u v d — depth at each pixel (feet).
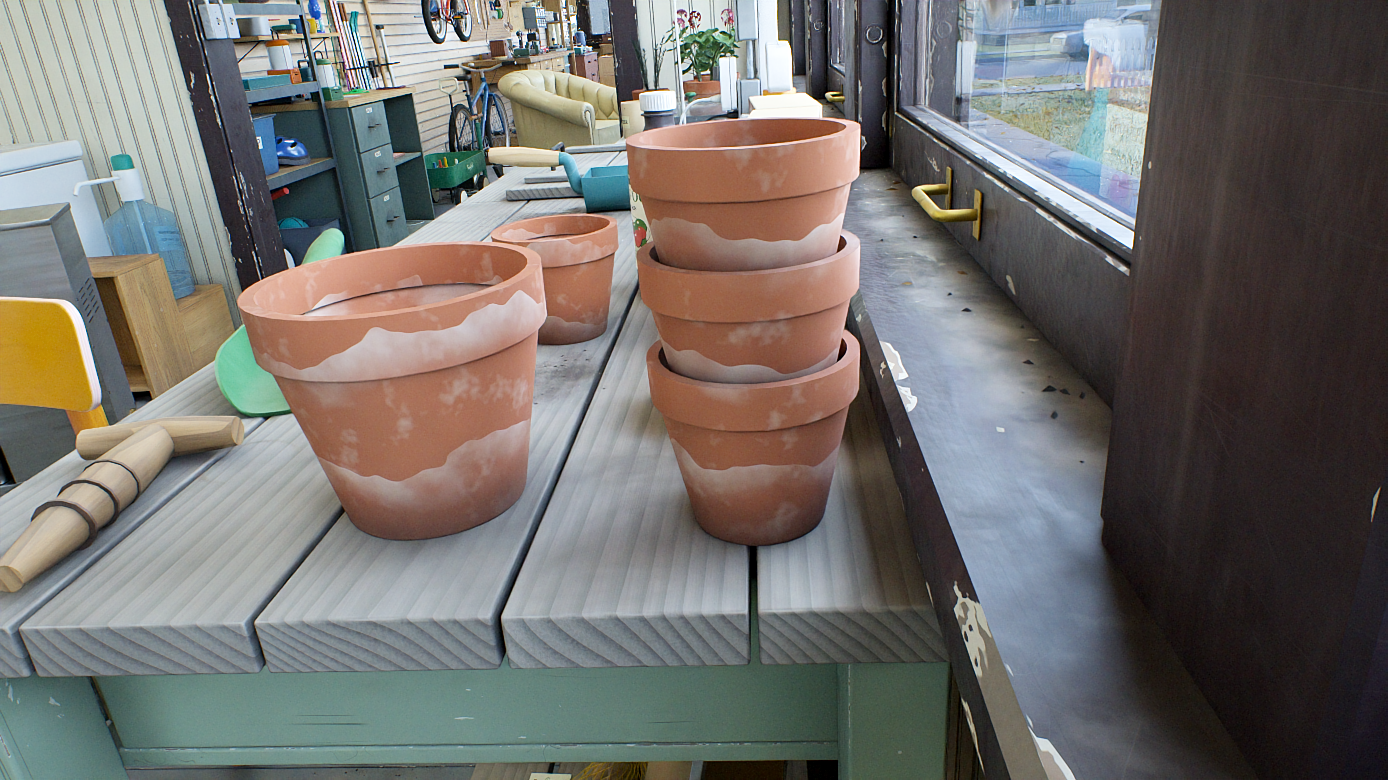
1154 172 0.926
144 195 10.840
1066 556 1.093
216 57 10.843
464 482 1.580
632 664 1.412
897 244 2.567
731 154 1.218
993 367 1.668
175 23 10.490
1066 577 1.054
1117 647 0.936
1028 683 0.896
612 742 1.798
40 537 1.555
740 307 1.302
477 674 1.750
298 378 1.427
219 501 1.815
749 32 6.140
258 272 11.622
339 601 1.458
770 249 1.298
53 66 10.806
